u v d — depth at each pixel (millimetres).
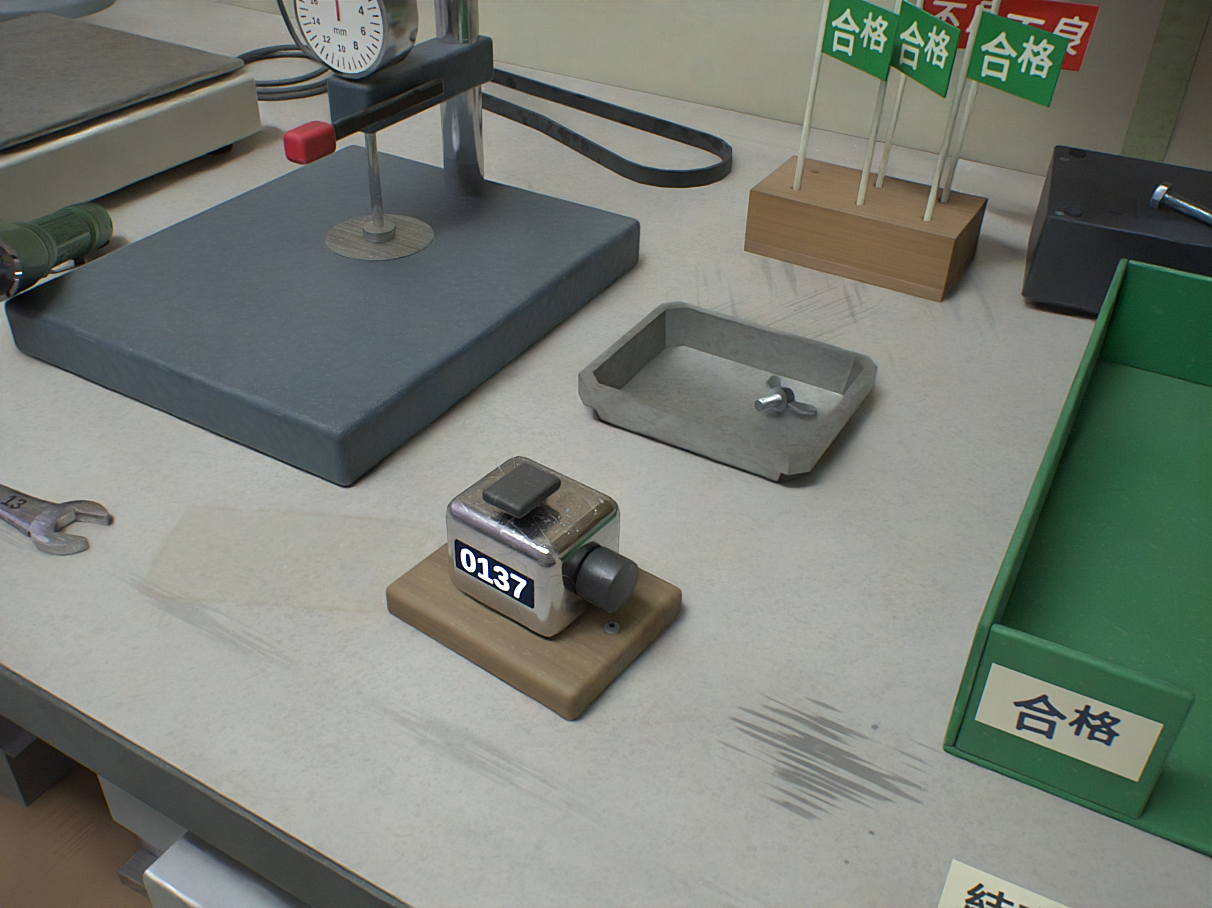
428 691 404
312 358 528
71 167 693
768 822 362
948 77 572
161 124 740
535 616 398
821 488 506
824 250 674
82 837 1091
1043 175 822
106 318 553
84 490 492
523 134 858
